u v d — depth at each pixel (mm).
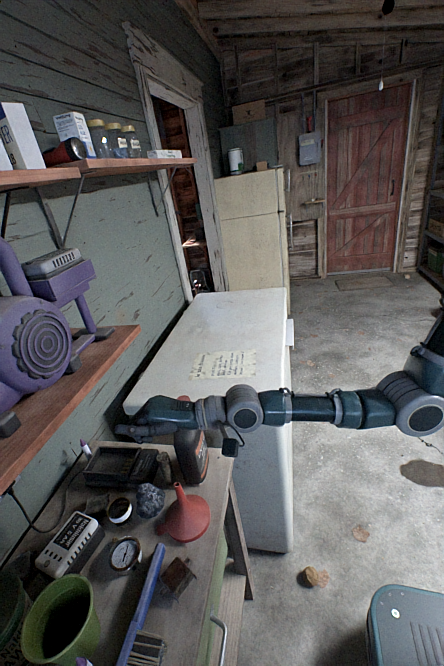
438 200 3545
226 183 2797
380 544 1320
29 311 514
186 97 2209
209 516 724
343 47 3105
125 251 1322
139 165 963
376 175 3551
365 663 1025
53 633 557
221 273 3109
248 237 2986
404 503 1450
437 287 3374
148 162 1023
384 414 551
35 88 887
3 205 782
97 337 742
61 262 624
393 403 564
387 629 915
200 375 1152
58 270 616
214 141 3025
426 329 2694
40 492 853
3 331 472
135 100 1488
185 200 4160
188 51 2312
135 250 1423
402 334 2688
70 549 657
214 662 951
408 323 2828
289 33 3125
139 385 1164
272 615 1173
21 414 533
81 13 1107
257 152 3160
